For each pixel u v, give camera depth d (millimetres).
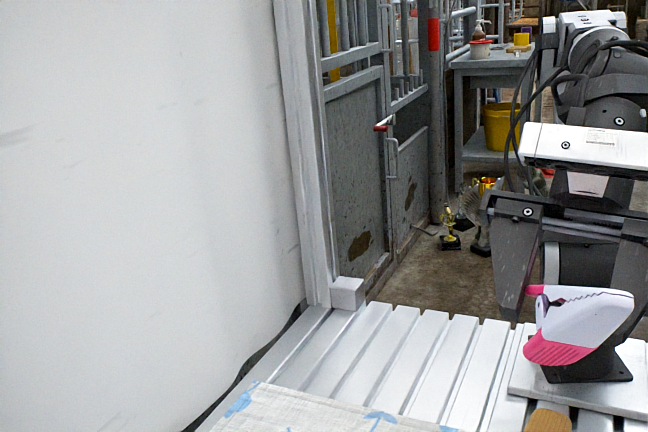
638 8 14819
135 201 529
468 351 729
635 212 407
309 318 815
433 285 2395
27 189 428
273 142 751
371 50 2080
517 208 433
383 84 2222
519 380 634
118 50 494
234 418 630
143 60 519
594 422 579
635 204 3022
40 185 438
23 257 429
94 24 471
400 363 699
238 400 658
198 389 635
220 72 627
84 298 484
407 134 3125
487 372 668
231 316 690
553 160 390
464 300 2260
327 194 795
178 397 610
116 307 522
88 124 478
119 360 529
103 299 506
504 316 420
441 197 2926
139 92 519
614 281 388
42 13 431
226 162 654
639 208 2967
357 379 677
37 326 444
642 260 389
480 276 2433
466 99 3716
